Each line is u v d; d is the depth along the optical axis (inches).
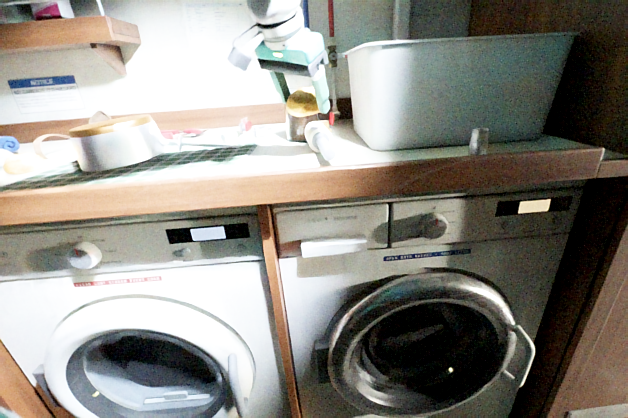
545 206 22.51
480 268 24.74
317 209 21.62
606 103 21.22
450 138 23.60
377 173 17.98
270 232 20.71
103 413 27.14
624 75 19.82
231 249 22.23
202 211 20.93
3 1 28.35
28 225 20.47
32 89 37.21
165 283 23.26
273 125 39.61
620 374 28.19
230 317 25.08
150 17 35.09
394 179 18.21
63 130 38.99
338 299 25.05
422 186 18.52
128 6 34.49
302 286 24.25
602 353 26.68
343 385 26.72
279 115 40.15
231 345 24.80
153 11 34.87
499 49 20.83
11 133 38.67
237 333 26.28
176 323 22.87
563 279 26.29
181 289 23.59
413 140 23.46
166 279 23.12
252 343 26.45
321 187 18.10
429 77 21.37
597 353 26.62
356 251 21.82
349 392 27.20
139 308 22.63
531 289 26.09
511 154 18.15
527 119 23.31
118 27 31.32
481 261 24.45
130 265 22.22
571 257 25.29
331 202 21.31
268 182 17.74
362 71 23.67
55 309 23.59
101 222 20.75
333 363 25.68
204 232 21.47
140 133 23.59
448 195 21.72
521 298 26.44
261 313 25.12
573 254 25.06
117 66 35.29
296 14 17.16
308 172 17.67
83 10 34.31
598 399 29.62
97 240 21.18
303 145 27.68
